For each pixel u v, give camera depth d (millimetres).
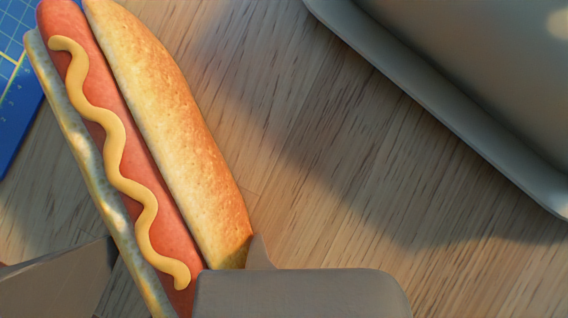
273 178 170
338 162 165
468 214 159
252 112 169
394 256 164
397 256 164
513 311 159
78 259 119
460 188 159
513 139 148
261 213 171
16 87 181
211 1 169
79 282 120
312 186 168
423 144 160
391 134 162
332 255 168
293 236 170
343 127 164
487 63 118
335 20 147
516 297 159
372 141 163
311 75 165
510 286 159
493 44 109
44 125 184
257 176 171
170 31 172
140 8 174
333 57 163
